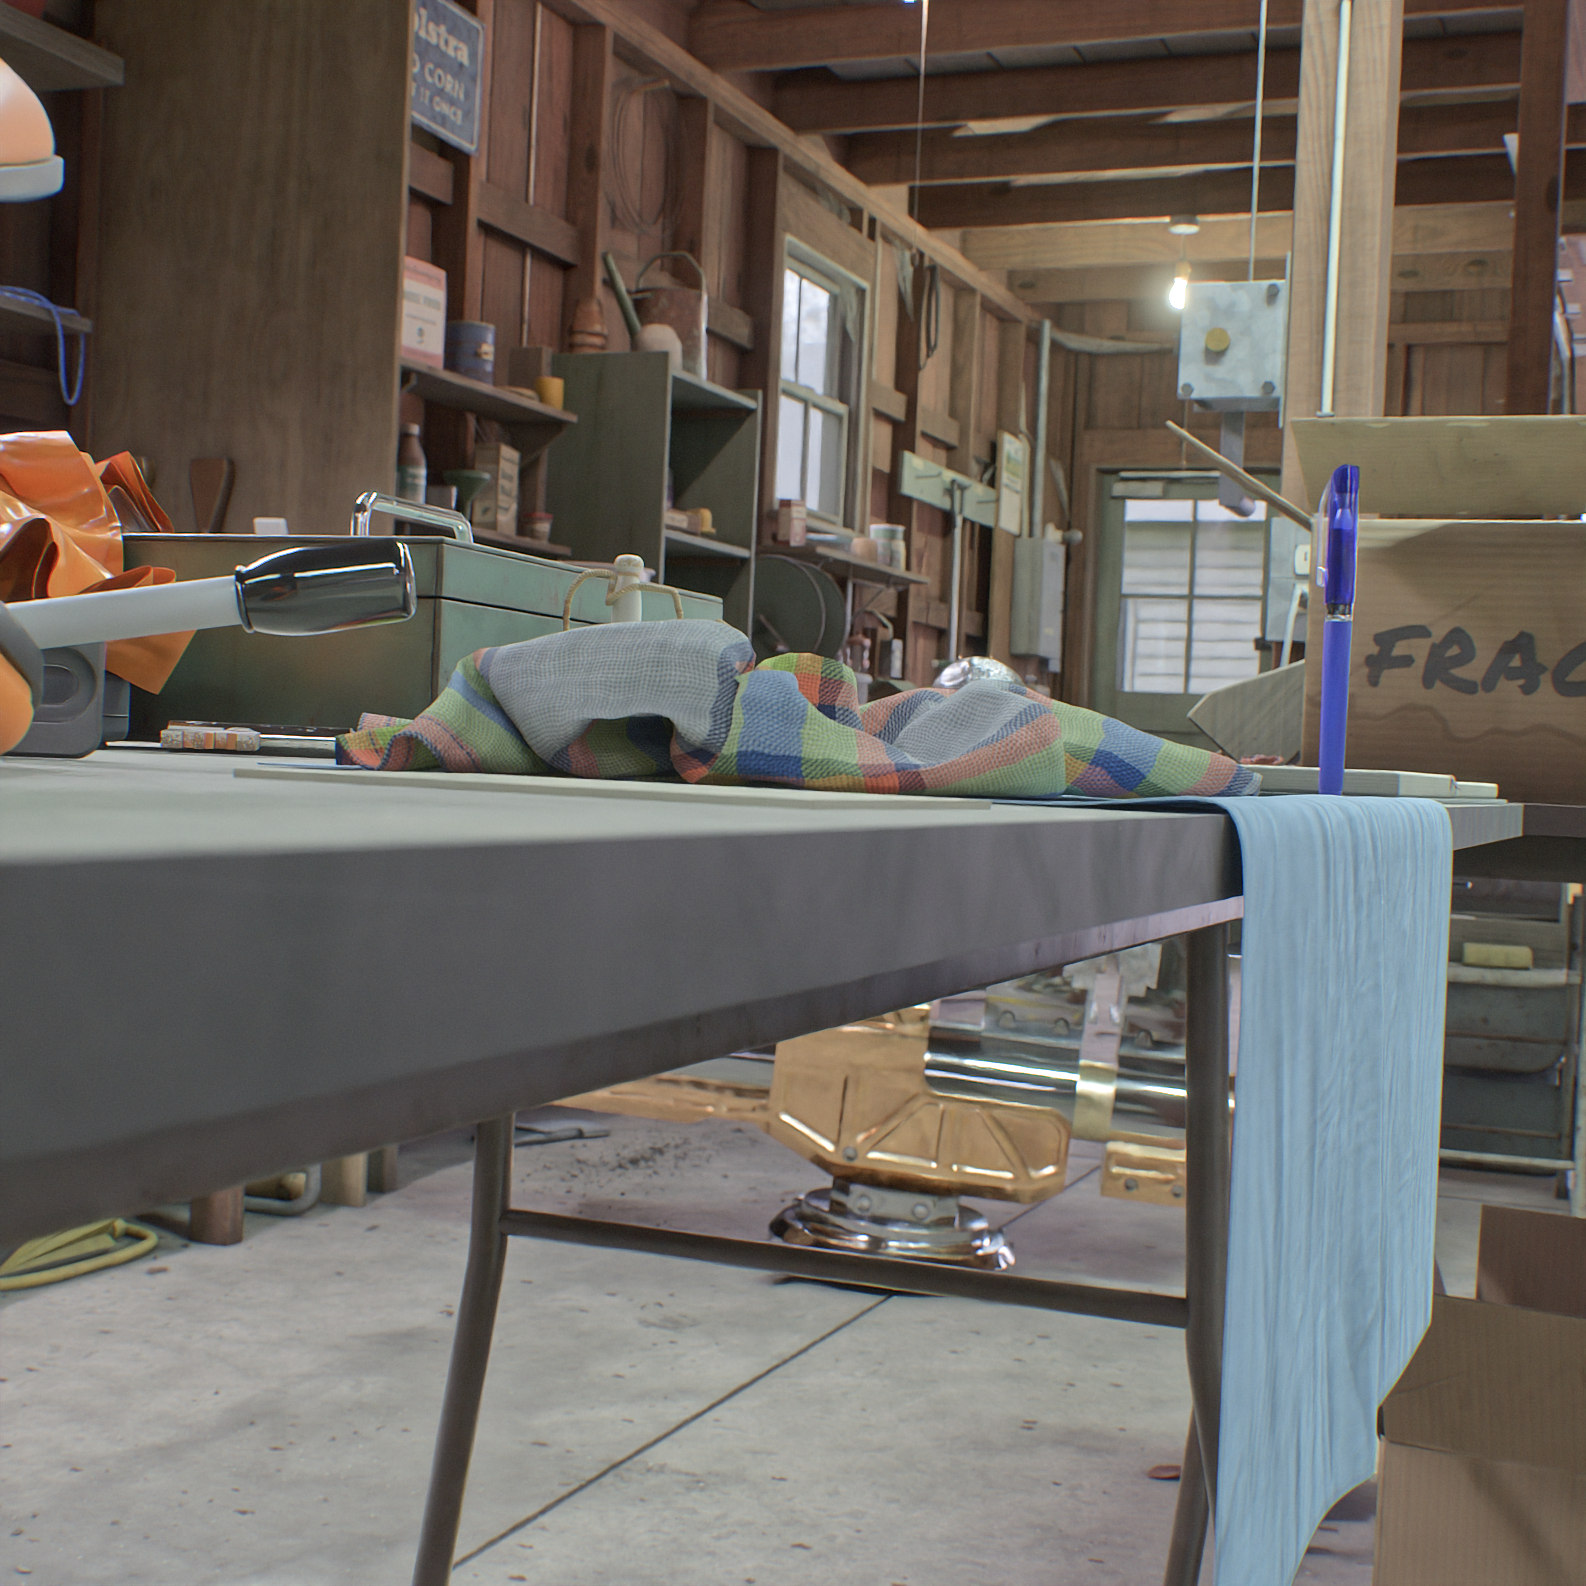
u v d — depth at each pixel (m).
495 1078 0.358
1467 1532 1.688
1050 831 0.362
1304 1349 0.610
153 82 3.709
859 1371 2.735
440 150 4.935
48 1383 2.533
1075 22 5.654
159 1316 2.844
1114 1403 2.646
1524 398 4.670
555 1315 2.938
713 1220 3.582
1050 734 0.525
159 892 0.152
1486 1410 1.666
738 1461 2.365
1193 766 0.553
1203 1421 1.269
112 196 3.740
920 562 8.118
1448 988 4.481
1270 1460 0.561
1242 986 0.497
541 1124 4.289
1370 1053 0.694
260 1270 3.112
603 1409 2.529
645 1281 3.149
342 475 3.570
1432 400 8.996
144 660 0.830
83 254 3.737
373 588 0.511
